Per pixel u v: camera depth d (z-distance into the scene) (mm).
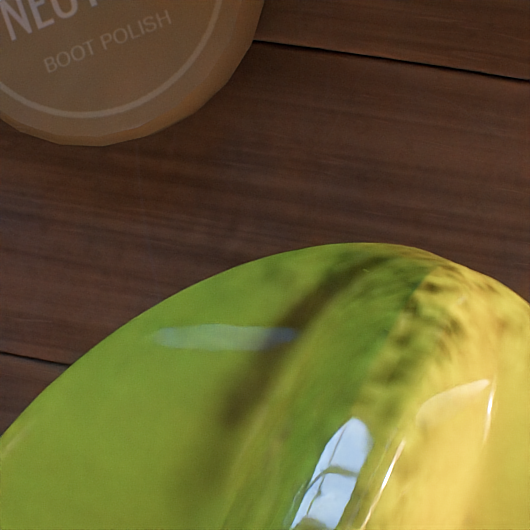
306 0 294
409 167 297
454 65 291
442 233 299
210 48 275
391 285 107
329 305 109
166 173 307
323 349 105
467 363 103
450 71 292
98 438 113
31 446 115
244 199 305
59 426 115
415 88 294
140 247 312
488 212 296
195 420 110
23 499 114
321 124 299
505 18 287
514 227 296
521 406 105
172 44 276
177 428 110
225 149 304
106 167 310
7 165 314
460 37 290
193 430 110
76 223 314
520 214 295
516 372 106
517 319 109
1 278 320
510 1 286
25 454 115
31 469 114
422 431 97
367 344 100
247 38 280
